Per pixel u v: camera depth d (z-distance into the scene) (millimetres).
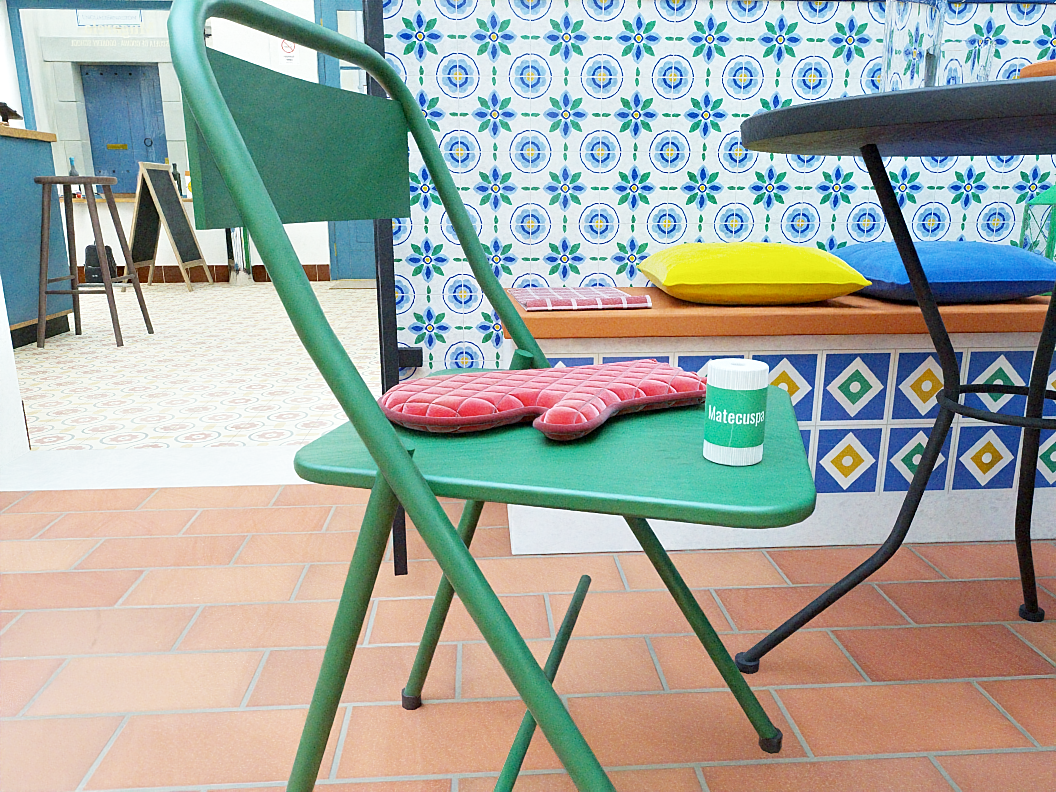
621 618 1236
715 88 1656
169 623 1225
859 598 1296
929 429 1443
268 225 504
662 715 1004
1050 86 587
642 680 1077
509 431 645
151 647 1159
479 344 1760
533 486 524
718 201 1715
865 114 689
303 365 3124
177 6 506
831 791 874
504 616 530
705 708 1017
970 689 1055
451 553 522
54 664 1118
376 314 4500
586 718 998
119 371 3024
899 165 1720
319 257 6274
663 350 1376
